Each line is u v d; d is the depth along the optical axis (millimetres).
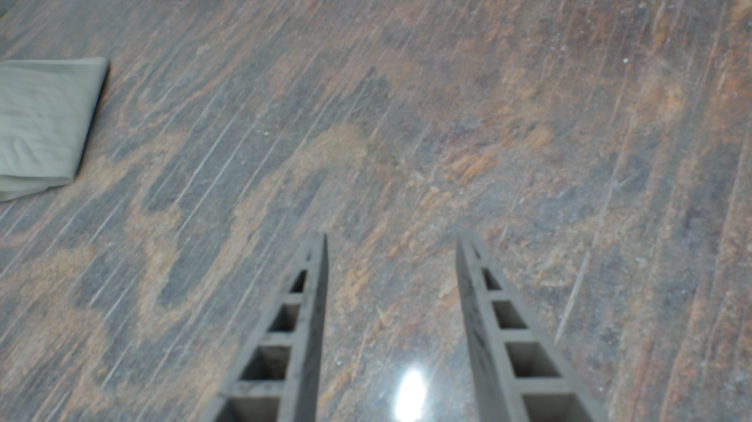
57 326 336
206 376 284
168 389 287
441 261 277
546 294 251
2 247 396
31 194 420
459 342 251
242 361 84
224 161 371
